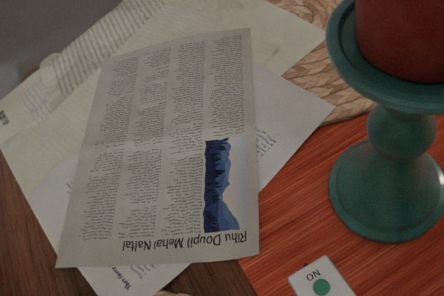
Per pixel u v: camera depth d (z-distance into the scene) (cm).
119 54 54.9
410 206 31.4
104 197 42.2
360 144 37.8
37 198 44.4
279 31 49.4
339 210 34.8
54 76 56.0
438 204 32.7
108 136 46.9
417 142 25.9
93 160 45.4
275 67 46.2
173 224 38.8
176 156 43.0
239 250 35.5
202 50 50.0
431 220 32.3
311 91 43.2
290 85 44.2
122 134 46.5
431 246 32.2
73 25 114.6
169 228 38.7
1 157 49.7
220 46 49.8
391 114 24.8
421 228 32.1
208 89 46.2
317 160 39.2
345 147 39.3
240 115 43.2
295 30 48.9
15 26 106.1
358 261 33.0
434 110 18.3
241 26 51.5
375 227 32.7
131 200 41.3
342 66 20.6
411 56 18.1
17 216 43.8
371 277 32.0
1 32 105.2
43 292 37.9
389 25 17.6
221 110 44.2
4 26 104.5
